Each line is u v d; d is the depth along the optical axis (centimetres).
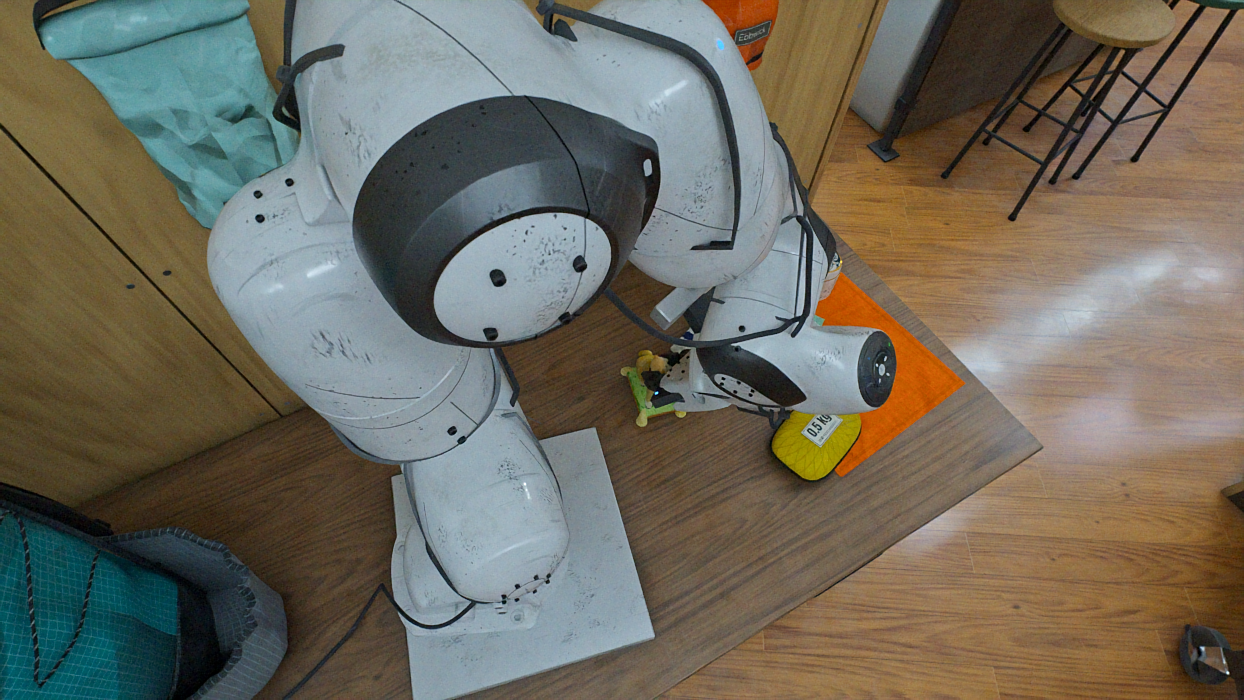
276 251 27.4
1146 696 141.9
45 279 61.9
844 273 109.5
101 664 55.1
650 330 42.2
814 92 99.4
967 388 98.0
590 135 22.4
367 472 89.9
